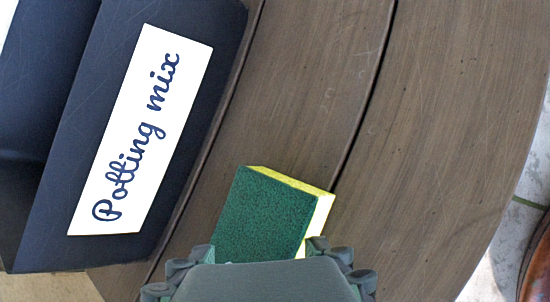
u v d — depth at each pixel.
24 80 0.453
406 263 0.136
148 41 0.260
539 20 0.112
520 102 0.113
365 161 0.190
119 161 0.265
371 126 0.195
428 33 0.179
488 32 0.142
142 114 0.268
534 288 0.211
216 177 0.289
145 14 0.255
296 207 0.189
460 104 0.148
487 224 0.105
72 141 0.241
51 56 0.465
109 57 0.246
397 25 0.200
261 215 0.208
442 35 0.170
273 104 0.269
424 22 0.183
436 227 0.131
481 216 0.110
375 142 0.189
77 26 0.475
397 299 0.128
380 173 0.178
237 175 0.239
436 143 0.153
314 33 0.257
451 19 0.167
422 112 0.168
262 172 0.230
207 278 0.055
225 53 0.305
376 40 0.211
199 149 0.312
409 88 0.181
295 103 0.252
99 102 0.247
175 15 0.269
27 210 0.347
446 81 0.160
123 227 0.281
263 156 0.259
